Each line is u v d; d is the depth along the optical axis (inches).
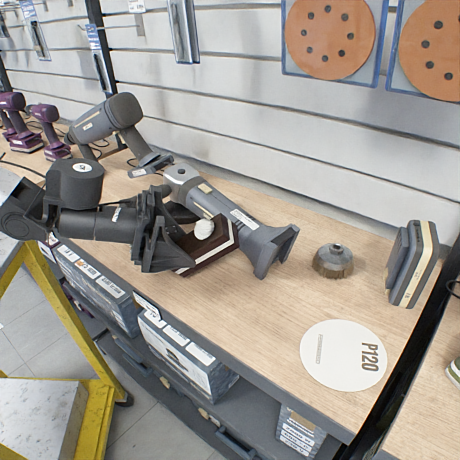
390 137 21.99
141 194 19.95
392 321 19.89
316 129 25.39
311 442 22.94
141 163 30.42
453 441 13.84
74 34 38.68
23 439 34.01
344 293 22.00
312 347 18.79
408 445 13.98
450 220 22.16
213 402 29.91
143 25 30.67
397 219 24.93
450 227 22.42
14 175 17.31
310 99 24.32
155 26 29.84
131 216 18.85
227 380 29.93
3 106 41.13
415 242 15.80
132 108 28.26
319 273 23.38
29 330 61.67
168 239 18.75
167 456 43.21
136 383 52.66
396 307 20.74
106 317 39.33
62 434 34.72
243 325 20.38
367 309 20.79
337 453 39.03
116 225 18.43
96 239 18.70
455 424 14.47
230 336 19.77
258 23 23.45
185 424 42.83
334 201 27.93
